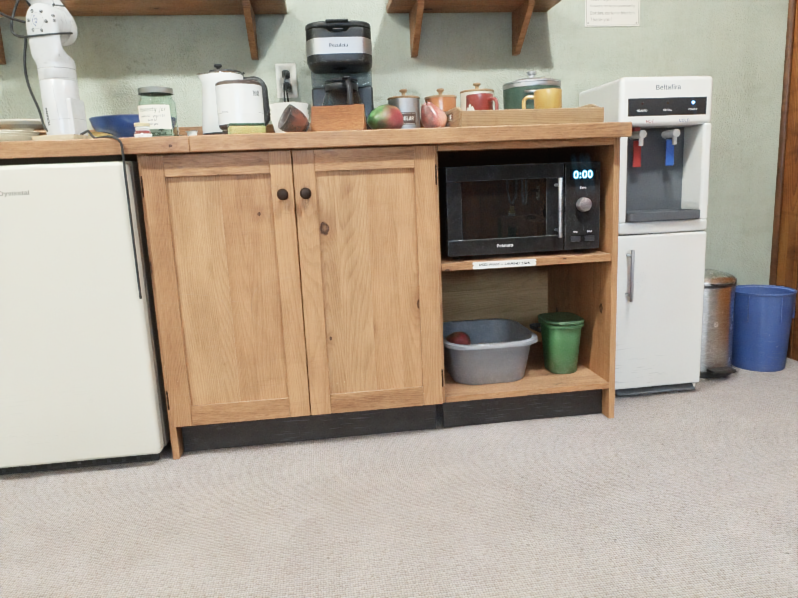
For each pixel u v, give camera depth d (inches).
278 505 60.84
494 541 53.29
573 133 69.76
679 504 57.93
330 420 75.94
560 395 79.47
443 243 75.80
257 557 52.44
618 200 73.74
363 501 60.91
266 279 69.42
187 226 67.26
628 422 77.35
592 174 74.08
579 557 50.57
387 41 87.79
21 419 67.18
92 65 83.30
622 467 65.65
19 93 82.73
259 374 71.26
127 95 84.54
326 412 72.79
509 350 78.08
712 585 46.49
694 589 46.14
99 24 82.53
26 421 67.29
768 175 99.24
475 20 88.90
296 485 64.74
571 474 64.59
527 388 77.14
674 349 85.04
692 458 67.01
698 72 94.64
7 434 67.27
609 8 90.97
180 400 70.22
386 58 88.19
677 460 66.70
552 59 91.33
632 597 45.56
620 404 83.45
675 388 86.51
